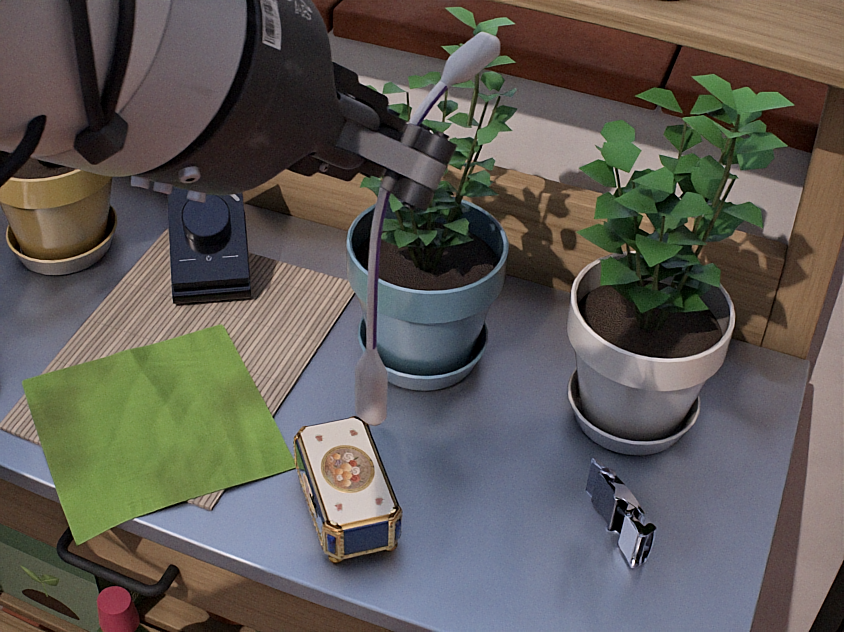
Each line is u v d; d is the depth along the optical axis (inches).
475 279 39.09
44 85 10.61
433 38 42.62
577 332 36.50
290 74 13.73
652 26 33.35
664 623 33.76
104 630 52.05
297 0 14.18
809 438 48.26
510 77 43.36
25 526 40.67
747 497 37.44
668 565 35.36
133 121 11.93
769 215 42.68
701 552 35.75
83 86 10.74
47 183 40.80
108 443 37.99
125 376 40.19
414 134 15.93
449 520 36.48
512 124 44.59
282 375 40.73
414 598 34.26
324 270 45.15
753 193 42.39
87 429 38.40
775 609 55.42
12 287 43.81
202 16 11.97
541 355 42.11
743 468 38.37
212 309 43.10
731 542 36.05
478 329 39.68
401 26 42.82
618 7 33.54
